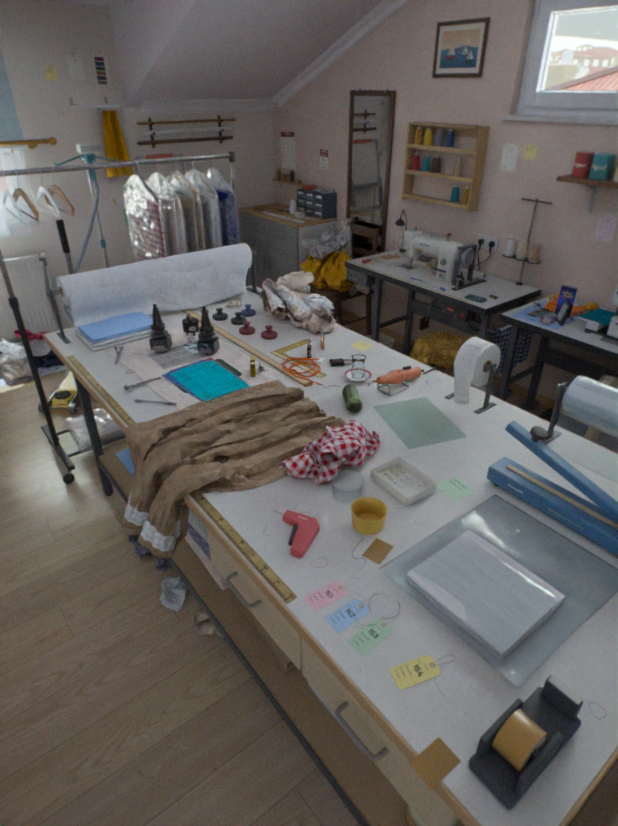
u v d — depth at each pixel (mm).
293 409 1728
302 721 1550
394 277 3488
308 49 3876
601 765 860
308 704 1592
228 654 2016
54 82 3728
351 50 3883
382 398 1865
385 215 4106
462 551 1218
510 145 3178
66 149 3938
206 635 2086
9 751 1724
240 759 1703
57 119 3828
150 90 3880
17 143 3627
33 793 1622
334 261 4195
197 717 1816
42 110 3751
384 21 3587
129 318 2352
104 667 1972
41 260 4059
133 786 1637
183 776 1661
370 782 1414
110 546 2489
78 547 2483
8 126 3649
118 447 2721
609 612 1109
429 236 3438
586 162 2760
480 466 1533
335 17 3512
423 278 3470
